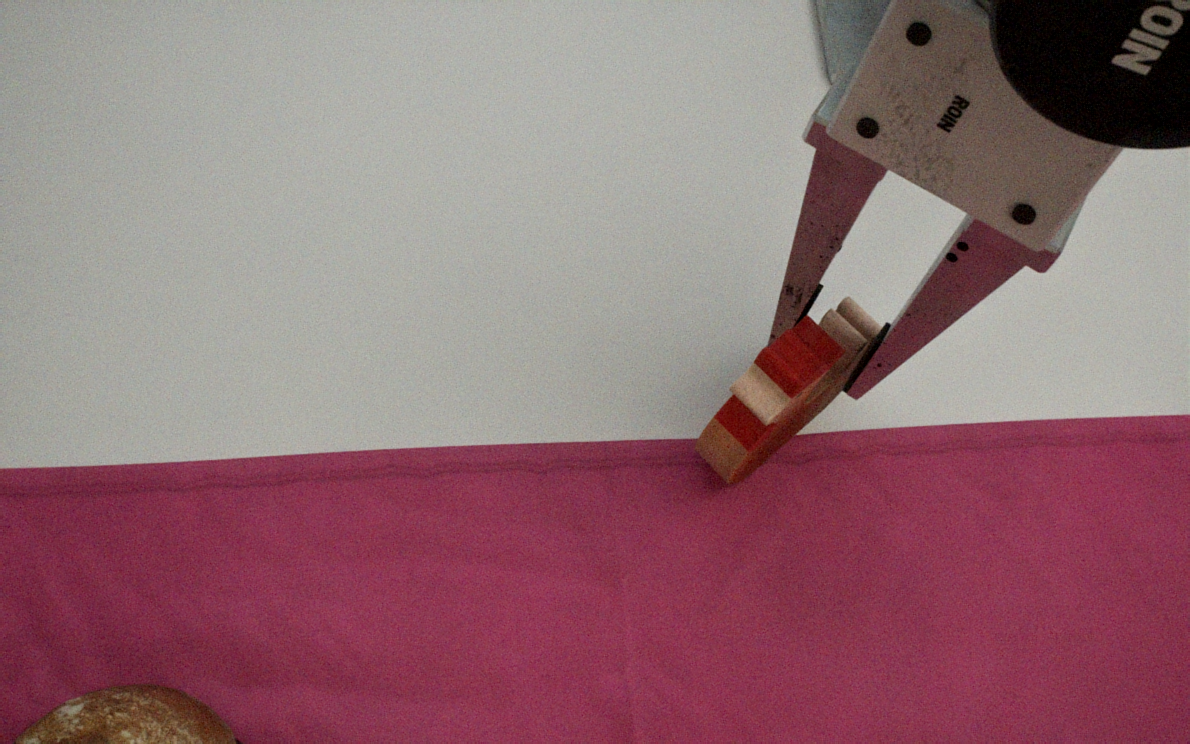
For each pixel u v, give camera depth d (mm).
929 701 464
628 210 533
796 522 486
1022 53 236
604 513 482
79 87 535
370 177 529
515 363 503
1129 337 528
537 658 459
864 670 467
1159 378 522
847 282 528
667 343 511
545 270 519
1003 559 487
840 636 471
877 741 457
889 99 334
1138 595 486
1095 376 520
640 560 476
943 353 519
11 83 533
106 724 393
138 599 456
